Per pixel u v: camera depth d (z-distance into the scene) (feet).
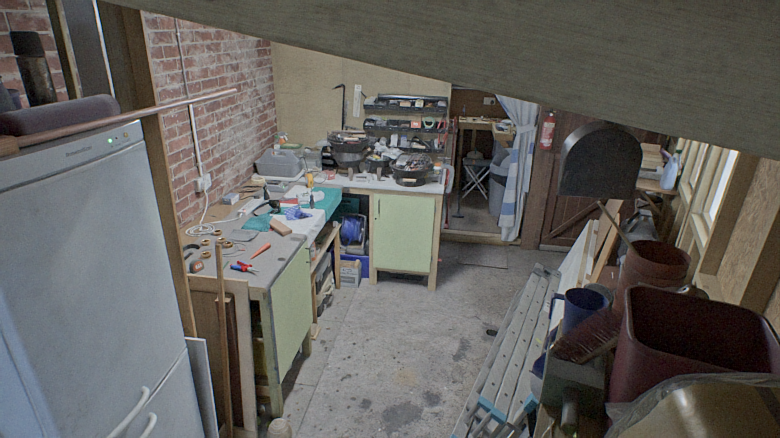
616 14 0.841
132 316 4.838
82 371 4.253
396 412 8.877
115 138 4.408
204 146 9.850
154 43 7.969
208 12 0.955
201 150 9.761
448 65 0.923
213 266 7.844
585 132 4.623
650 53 0.858
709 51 0.842
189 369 6.184
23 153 3.539
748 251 6.015
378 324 11.460
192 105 9.270
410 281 13.410
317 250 10.665
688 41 0.840
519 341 8.421
